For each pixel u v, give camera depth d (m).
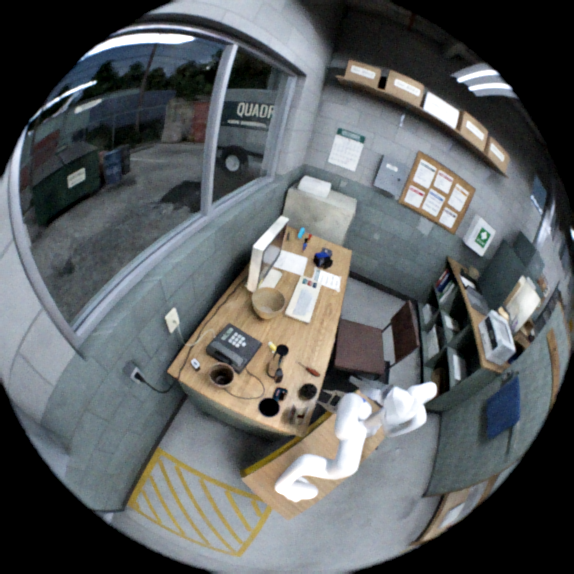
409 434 1.408
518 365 0.739
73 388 0.353
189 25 0.190
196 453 1.108
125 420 0.662
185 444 1.136
